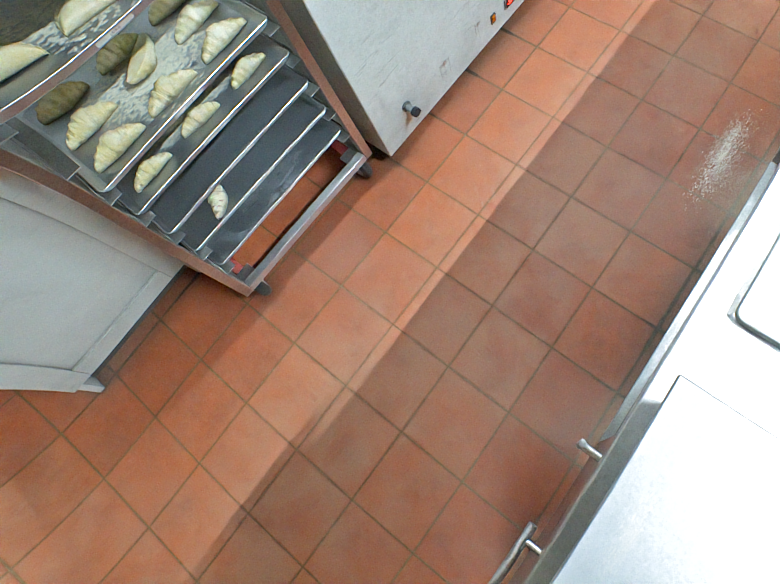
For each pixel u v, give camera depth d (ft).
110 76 3.517
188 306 5.185
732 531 1.343
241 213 4.539
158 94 3.281
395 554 4.229
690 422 1.450
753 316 1.771
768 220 1.927
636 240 4.991
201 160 3.979
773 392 1.716
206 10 3.569
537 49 5.903
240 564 4.292
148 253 4.553
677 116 5.428
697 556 1.331
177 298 5.224
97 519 4.534
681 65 5.647
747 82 5.497
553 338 4.733
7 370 4.045
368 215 5.356
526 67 5.829
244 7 3.554
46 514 4.600
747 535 1.336
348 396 4.724
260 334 5.010
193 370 4.944
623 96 5.577
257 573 4.257
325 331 4.960
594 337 4.703
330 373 4.815
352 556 4.249
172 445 4.704
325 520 4.368
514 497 4.303
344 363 4.834
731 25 5.779
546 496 4.284
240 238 4.452
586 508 1.648
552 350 4.696
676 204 5.083
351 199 5.442
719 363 1.765
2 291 3.721
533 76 5.777
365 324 4.947
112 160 3.218
